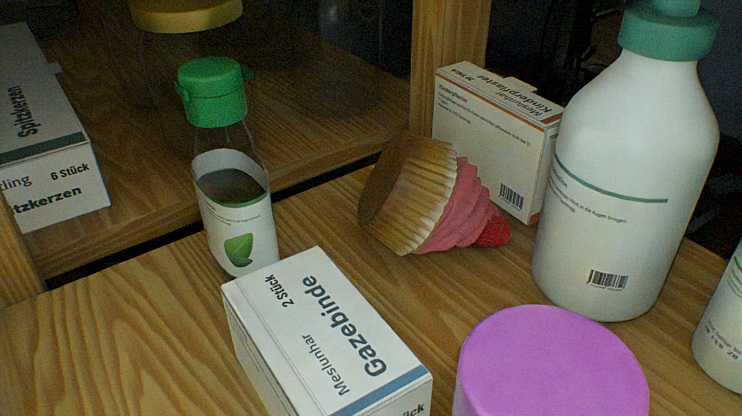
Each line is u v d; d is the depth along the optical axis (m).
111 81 0.506
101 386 0.248
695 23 0.203
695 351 0.253
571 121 0.239
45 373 0.253
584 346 0.114
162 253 0.319
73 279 0.792
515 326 0.118
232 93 0.241
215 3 0.344
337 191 0.366
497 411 0.102
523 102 0.318
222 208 0.259
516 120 0.313
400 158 0.284
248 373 0.246
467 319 0.278
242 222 0.262
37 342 0.268
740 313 0.223
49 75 0.405
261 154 0.403
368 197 0.307
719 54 3.096
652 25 0.205
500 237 0.306
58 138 0.331
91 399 0.242
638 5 0.219
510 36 2.360
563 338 0.115
